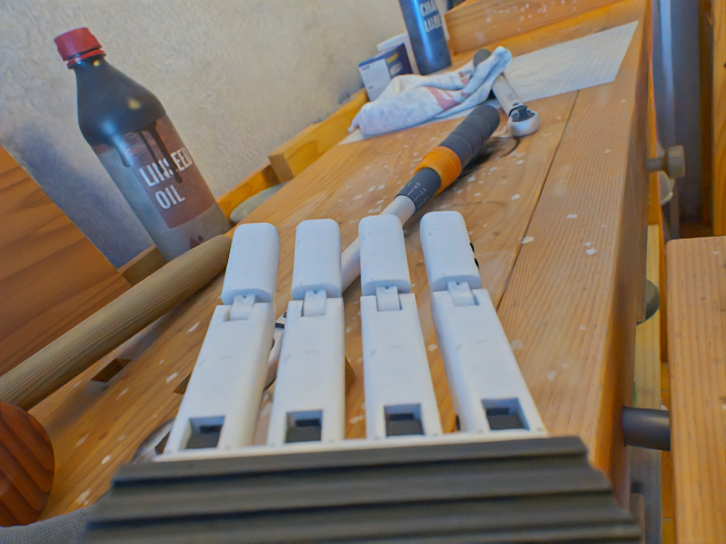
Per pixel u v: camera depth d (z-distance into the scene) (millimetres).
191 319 320
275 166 645
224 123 665
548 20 768
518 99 417
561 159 319
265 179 662
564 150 330
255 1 729
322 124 701
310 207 430
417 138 493
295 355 109
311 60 832
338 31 906
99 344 276
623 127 326
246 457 73
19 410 196
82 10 511
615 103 369
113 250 528
